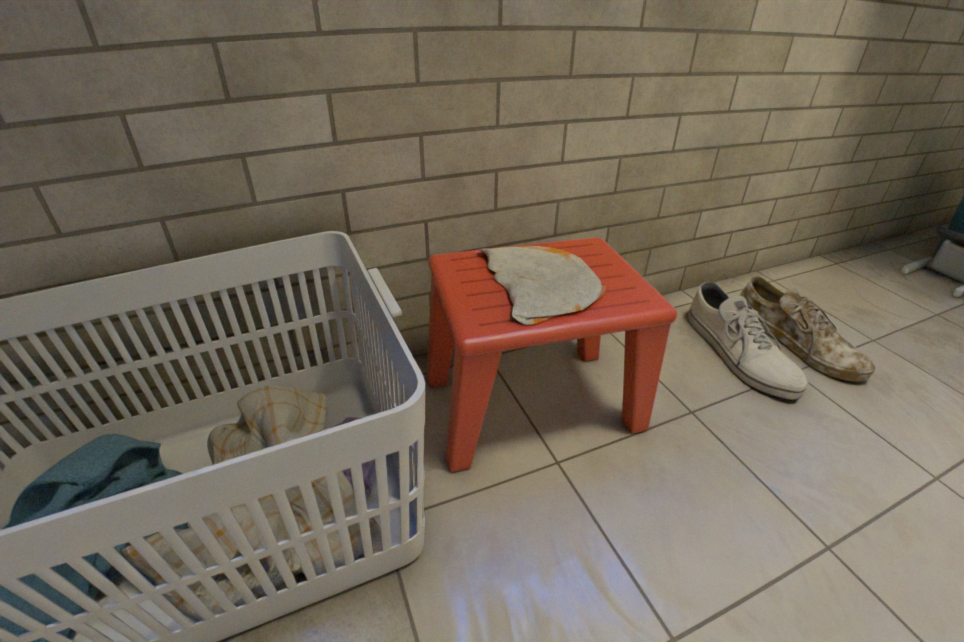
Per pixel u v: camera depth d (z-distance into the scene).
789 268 1.107
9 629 0.415
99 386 0.636
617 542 0.544
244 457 0.316
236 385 0.724
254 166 0.562
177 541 0.334
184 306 0.623
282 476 0.341
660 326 0.561
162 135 0.505
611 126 0.723
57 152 0.474
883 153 1.039
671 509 0.579
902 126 1.011
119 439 0.511
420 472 0.430
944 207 1.310
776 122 0.852
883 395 0.741
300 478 0.351
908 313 0.946
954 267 1.059
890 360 0.817
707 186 0.875
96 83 0.456
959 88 1.018
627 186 0.802
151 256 0.571
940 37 0.897
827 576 0.501
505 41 0.592
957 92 1.024
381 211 0.660
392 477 0.614
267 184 0.580
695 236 0.940
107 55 0.447
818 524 0.555
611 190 0.793
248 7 0.471
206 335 0.616
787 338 0.843
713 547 0.535
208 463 0.629
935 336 0.878
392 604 0.487
